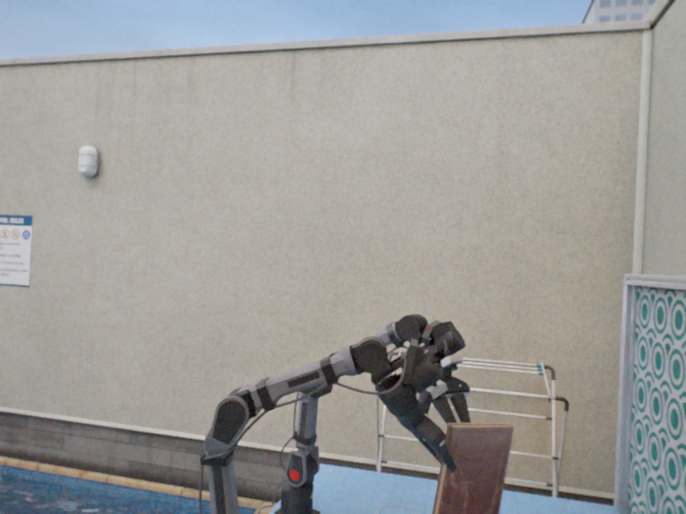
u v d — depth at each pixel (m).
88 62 3.758
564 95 2.971
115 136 3.691
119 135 3.683
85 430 3.737
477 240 3.073
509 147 3.039
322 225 3.306
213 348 3.474
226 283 3.460
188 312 3.524
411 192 3.173
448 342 1.190
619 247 2.886
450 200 3.115
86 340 3.717
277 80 3.400
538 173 2.997
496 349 3.035
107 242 3.690
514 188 3.028
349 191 3.268
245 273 3.428
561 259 2.958
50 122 3.828
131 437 3.645
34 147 3.859
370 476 1.665
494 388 3.033
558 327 2.955
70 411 3.738
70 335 3.751
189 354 3.517
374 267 3.220
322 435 3.280
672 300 1.248
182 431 3.518
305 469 1.348
